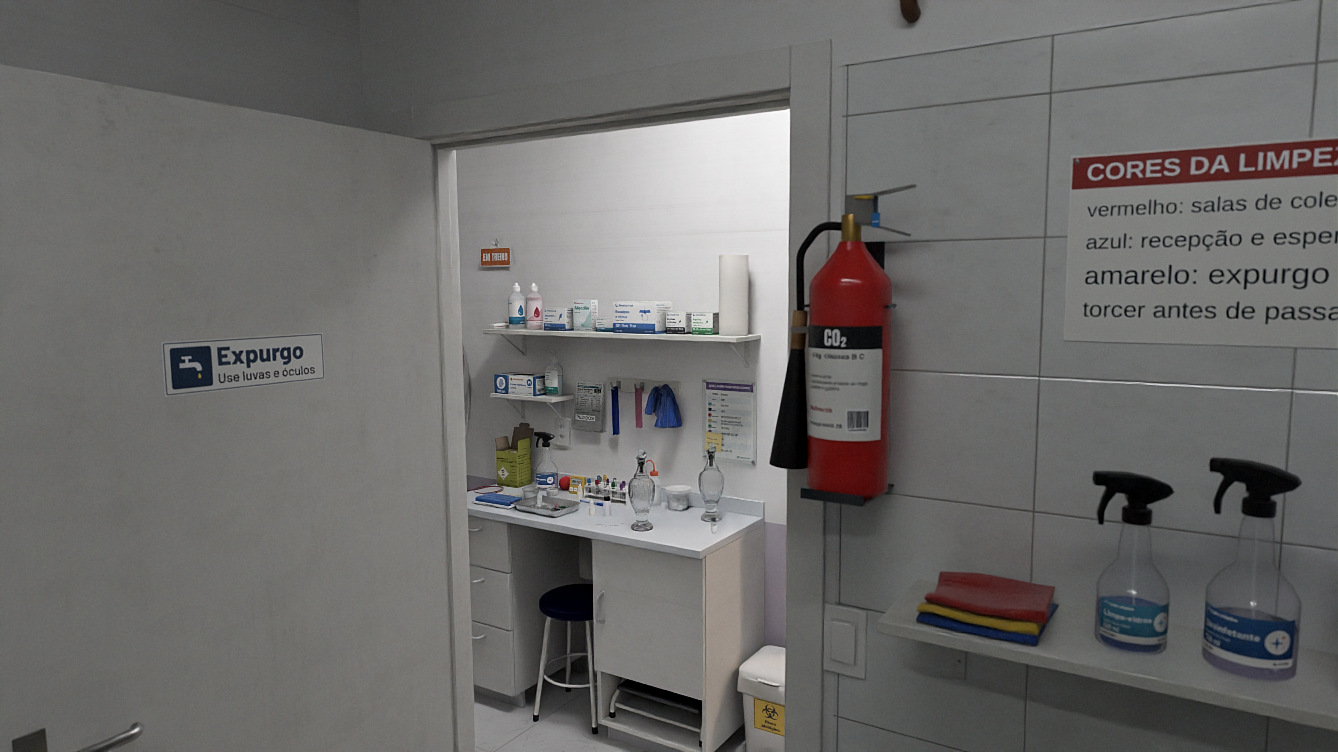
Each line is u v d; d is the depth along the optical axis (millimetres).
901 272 1339
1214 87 1102
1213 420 1138
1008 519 1289
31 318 1235
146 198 1360
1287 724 1126
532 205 3789
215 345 1467
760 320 3251
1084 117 1184
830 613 1454
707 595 2962
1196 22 1106
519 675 3503
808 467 1325
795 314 1339
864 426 1259
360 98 1951
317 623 1668
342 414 1692
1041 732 1294
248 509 1534
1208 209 1117
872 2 1324
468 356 4087
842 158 1372
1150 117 1143
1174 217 1138
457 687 2042
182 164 1404
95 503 1320
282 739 1616
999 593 1241
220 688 1507
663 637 3041
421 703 1907
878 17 1322
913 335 1339
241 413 1513
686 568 2961
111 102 1310
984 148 1257
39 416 1250
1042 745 1295
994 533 1302
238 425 1510
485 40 1747
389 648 1822
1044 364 1242
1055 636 1147
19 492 1234
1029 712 1300
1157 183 1144
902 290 1341
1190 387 1148
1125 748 1234
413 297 1828
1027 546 1279
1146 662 1067
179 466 1426
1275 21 1062
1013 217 1245
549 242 3758
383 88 1919
